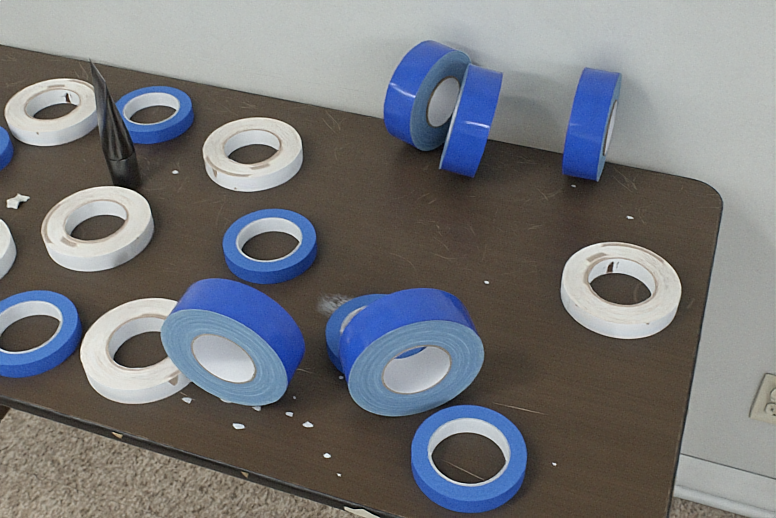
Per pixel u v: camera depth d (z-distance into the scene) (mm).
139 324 1104
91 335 1080
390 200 1272
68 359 1088
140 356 1088
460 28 1318
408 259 1191
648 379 1048
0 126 1376
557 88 1328
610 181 1290
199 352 1009
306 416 1023
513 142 1414
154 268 1190
